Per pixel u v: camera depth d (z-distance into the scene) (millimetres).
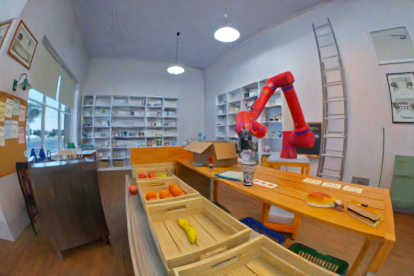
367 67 1309
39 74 1319
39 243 684
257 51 3463
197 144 1325
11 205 619
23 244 521
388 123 1137
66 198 824
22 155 993
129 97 4363
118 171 4109
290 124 2850
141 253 417
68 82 2631
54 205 723
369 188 451
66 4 1199
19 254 381
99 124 4178
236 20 2844
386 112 1152
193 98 5822
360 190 461
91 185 1030
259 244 396
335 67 1700
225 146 1229
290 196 568
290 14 2275
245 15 2619
